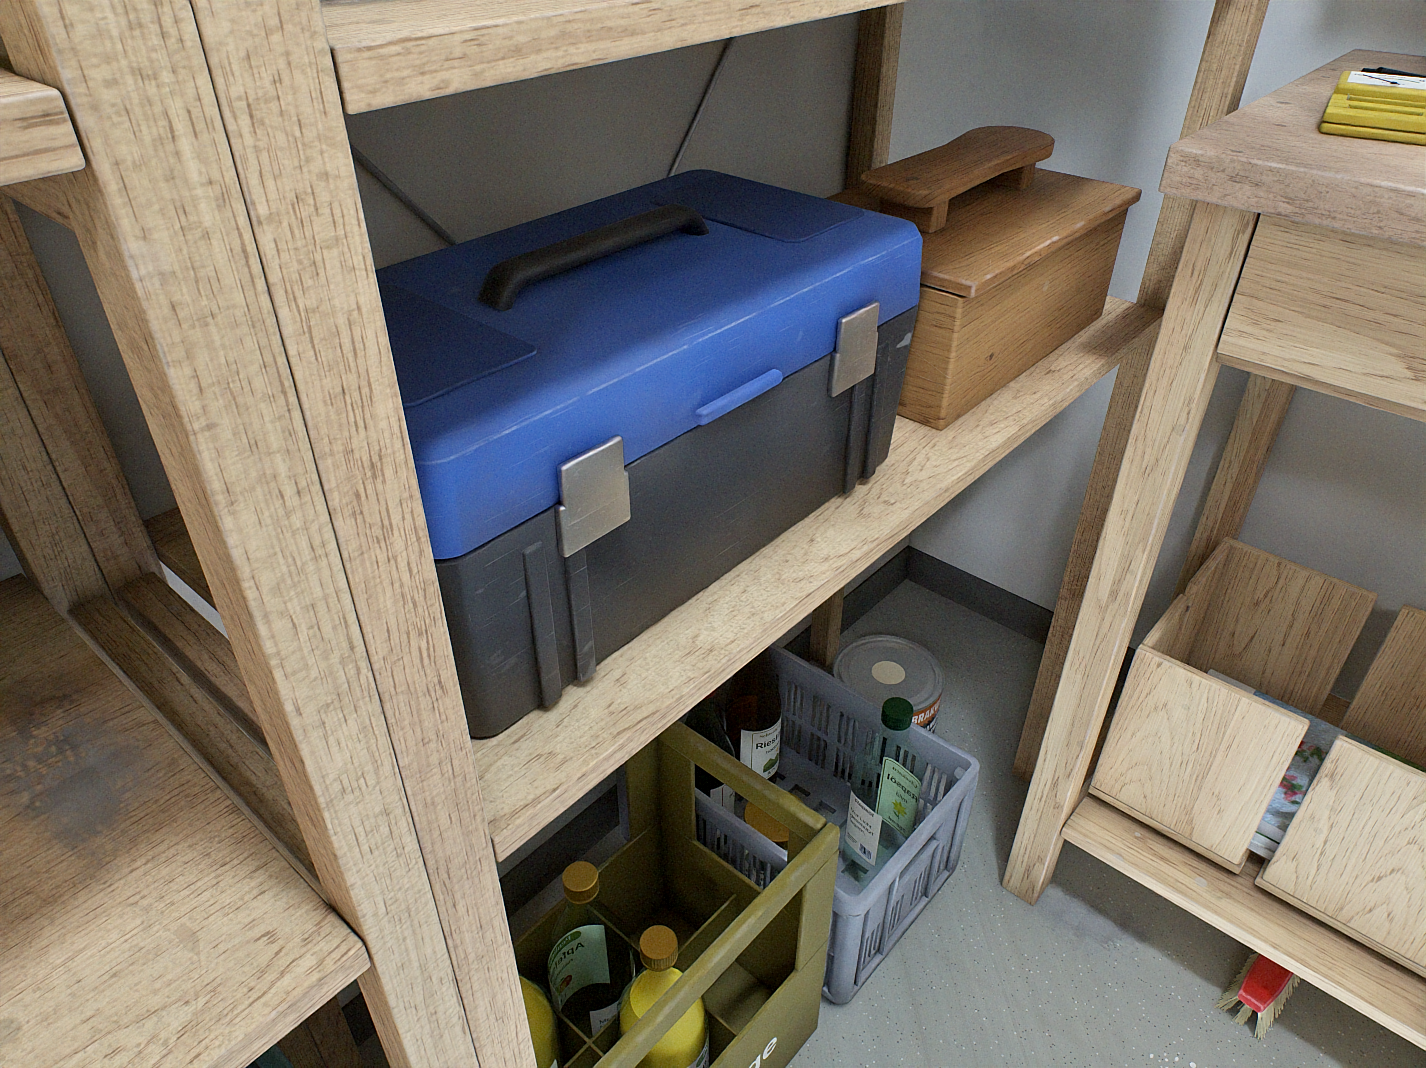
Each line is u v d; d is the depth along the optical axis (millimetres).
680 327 509
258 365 287
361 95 279
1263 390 1171
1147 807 1121
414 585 366
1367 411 1162
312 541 325
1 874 452
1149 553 915
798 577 630
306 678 345
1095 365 875
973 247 762
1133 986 1145
